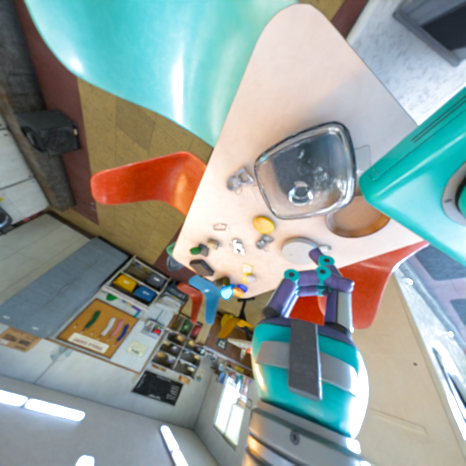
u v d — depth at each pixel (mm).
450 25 384
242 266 818
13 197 1819
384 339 801
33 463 2293
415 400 624
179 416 5524
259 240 630
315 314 1028
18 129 1370
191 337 6500
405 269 1148
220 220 621
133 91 461
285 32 252
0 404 3029
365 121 294
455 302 1442
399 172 185
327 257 162
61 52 329
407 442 581
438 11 371
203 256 880
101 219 2667
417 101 557
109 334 2927
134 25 382
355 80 263
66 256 3001
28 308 2299
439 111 175
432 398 599
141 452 3456
